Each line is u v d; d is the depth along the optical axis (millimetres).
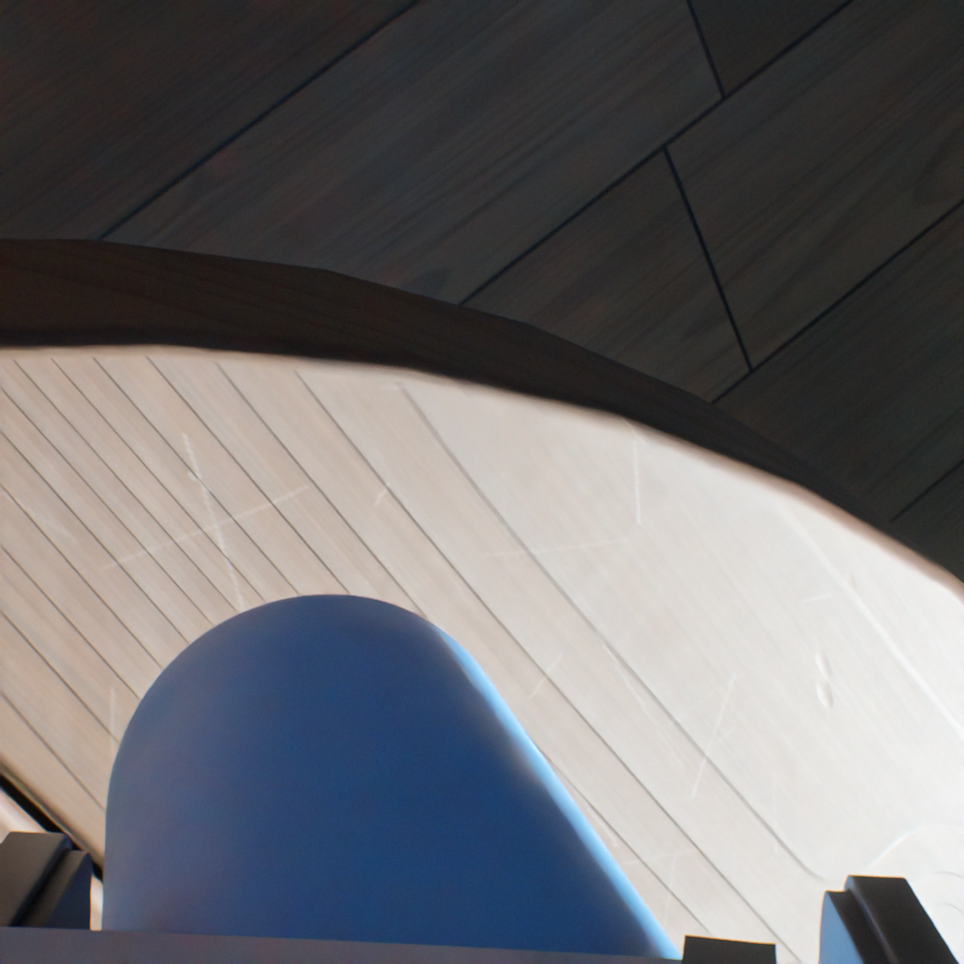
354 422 314
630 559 343
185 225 1448
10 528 297
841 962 195
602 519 338
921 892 395
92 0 1372
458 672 257
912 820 388
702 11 1559
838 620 365
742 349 1672
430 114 1496
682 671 355
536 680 343
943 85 1669
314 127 1463
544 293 1581
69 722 311
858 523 361
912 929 190
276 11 1425
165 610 311
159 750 249
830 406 1726
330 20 1443
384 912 204
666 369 1648
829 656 367
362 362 312
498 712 251
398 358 315
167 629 312
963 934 403
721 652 357
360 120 1476
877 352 1728
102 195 1417
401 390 315
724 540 349
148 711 262
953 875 397
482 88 1506
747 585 354
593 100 1546
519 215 1551
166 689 261
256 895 209
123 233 1432
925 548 1818
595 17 1524
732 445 353
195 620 314
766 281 1660
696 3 1555
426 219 1521
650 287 1618
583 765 352
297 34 1436
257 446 309
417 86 1485
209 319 306
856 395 1733
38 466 296
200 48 1412
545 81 1525
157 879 222
